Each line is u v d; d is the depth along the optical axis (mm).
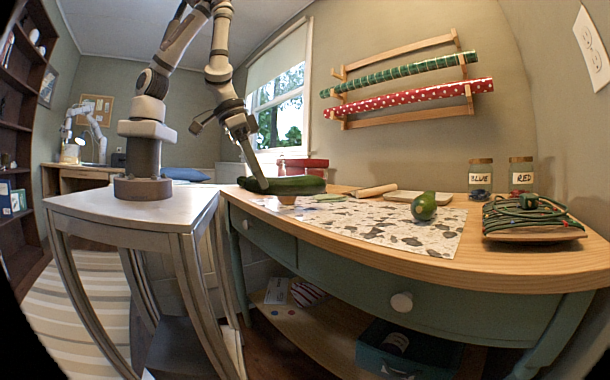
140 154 316
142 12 946
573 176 168
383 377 284
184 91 2173
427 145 700
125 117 1561
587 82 97
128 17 908
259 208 434
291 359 501
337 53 1066
